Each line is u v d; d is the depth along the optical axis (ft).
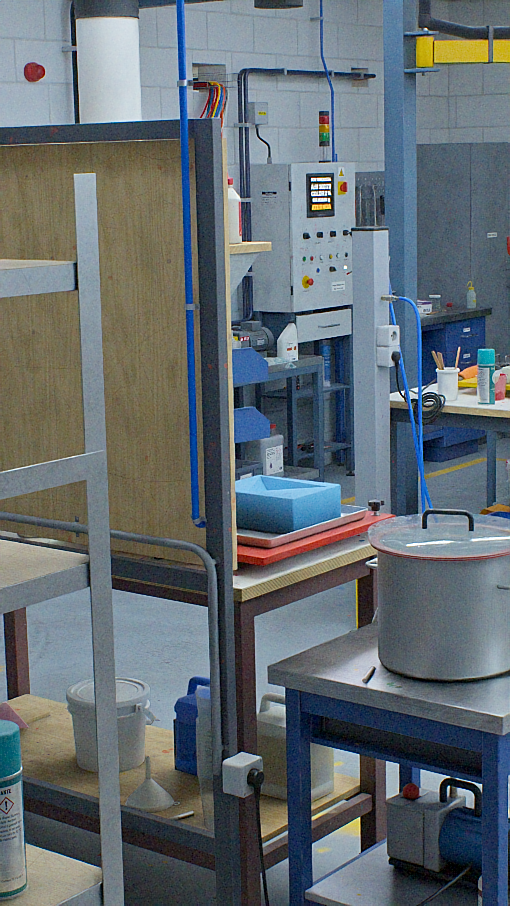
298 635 20.835
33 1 25.125
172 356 11.541
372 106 32.535
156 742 14.651
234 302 29.661
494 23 33.807
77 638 20.925
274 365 27.361
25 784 13.076
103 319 11.898
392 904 11.578
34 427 12.516
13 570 6.212
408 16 22.424
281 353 28.055
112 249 11.738
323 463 28.737
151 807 13.076
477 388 20.061
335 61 31.424
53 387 12.323
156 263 11.501
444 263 33.553
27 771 14.019
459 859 11.782
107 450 12.075
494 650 11.122
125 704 13.805
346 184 29.932
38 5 25.215
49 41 25.480
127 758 13.960
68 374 12.204
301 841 11.755
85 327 6.164
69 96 25.916
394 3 22.368
